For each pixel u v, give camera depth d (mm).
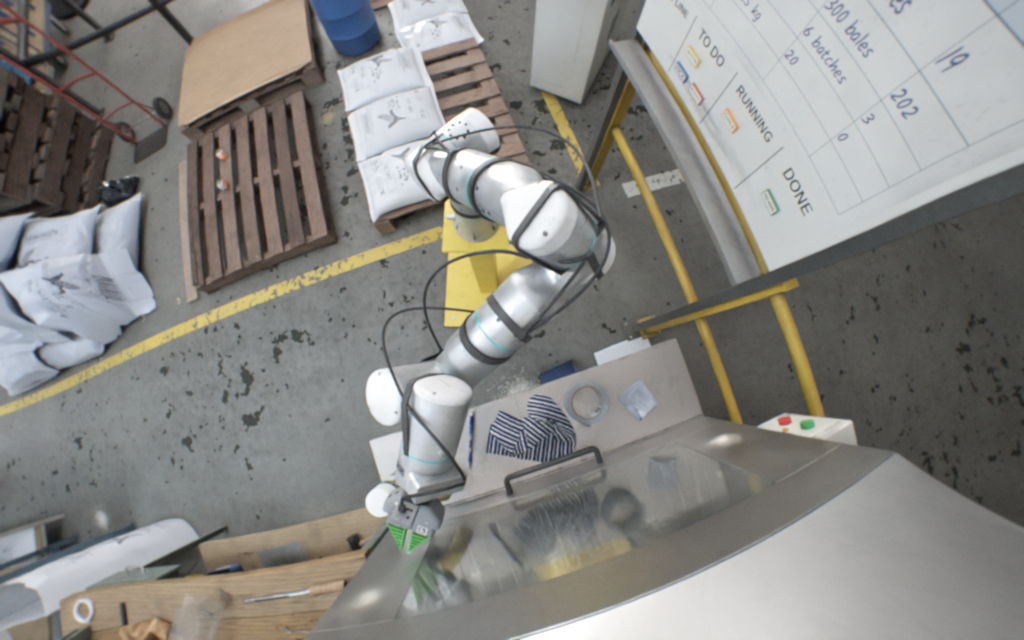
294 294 1883
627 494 571
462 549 563
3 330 1450
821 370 1757
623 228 1902
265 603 833
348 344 1834
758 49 565
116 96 2216
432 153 634
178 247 1952
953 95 304
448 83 1910
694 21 687
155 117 1994
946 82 306
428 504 547
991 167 294
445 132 646
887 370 1741
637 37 939
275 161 2020
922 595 203
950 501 248
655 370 849
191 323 1871
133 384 1821
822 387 1742
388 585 491
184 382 1818
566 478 747
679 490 514
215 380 1817
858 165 468
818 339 1785
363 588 498
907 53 329
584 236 428
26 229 1462
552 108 2029
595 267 480
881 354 1758
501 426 823
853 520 286
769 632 235
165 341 1858
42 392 1821
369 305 1864
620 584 344
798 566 276
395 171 1654
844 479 336
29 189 1544
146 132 2122
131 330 1876
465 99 1889
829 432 488
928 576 211
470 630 340
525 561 465
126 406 1800
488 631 331
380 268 1894
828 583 246
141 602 821
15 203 1527
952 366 1724
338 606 452
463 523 675
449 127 649
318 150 2009
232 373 1822
